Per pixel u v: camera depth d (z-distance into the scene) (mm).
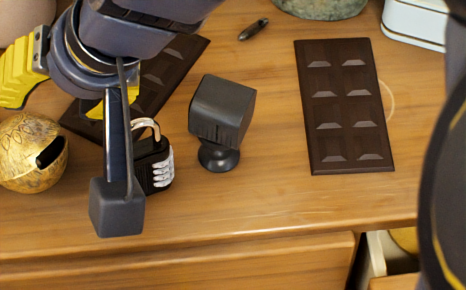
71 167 774
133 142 786
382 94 819
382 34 855
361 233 808
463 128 161
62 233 741
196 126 727
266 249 750
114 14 463
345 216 754
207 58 836
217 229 746
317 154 780
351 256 770
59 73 545
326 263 773
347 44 838
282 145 789
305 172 775
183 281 767
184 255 746
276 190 766
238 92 720
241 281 779
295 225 749
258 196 763
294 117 804
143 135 792
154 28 477
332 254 762
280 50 843
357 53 832
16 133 719
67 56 538
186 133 794
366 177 774
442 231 162
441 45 837
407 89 822
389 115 807
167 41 489
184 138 791
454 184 160
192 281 769
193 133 736
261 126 799
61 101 809
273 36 851
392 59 840
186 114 804
